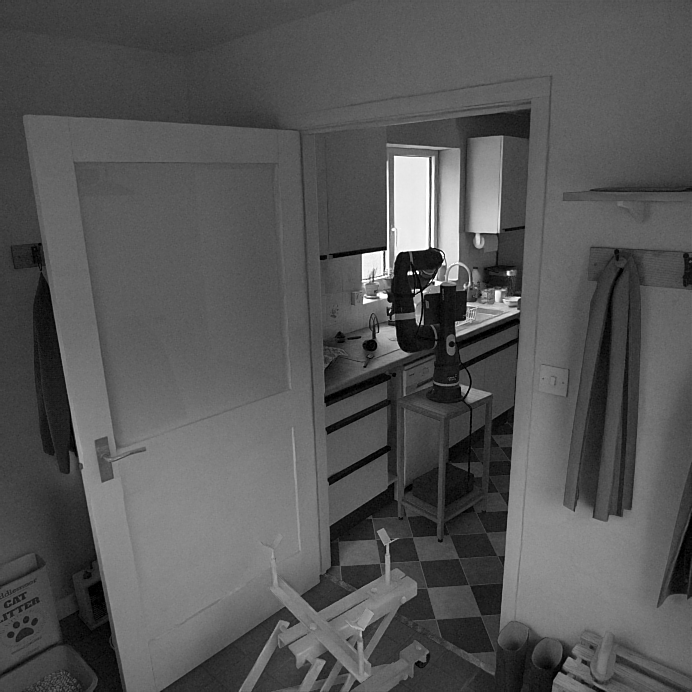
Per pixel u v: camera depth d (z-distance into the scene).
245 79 2.233
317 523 2.623
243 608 2.304
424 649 2.117
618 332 1.391
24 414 2.202
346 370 2.859
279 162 2.053
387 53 1.770
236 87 2.279
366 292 3.840
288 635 1.719
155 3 1.759
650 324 1.427
